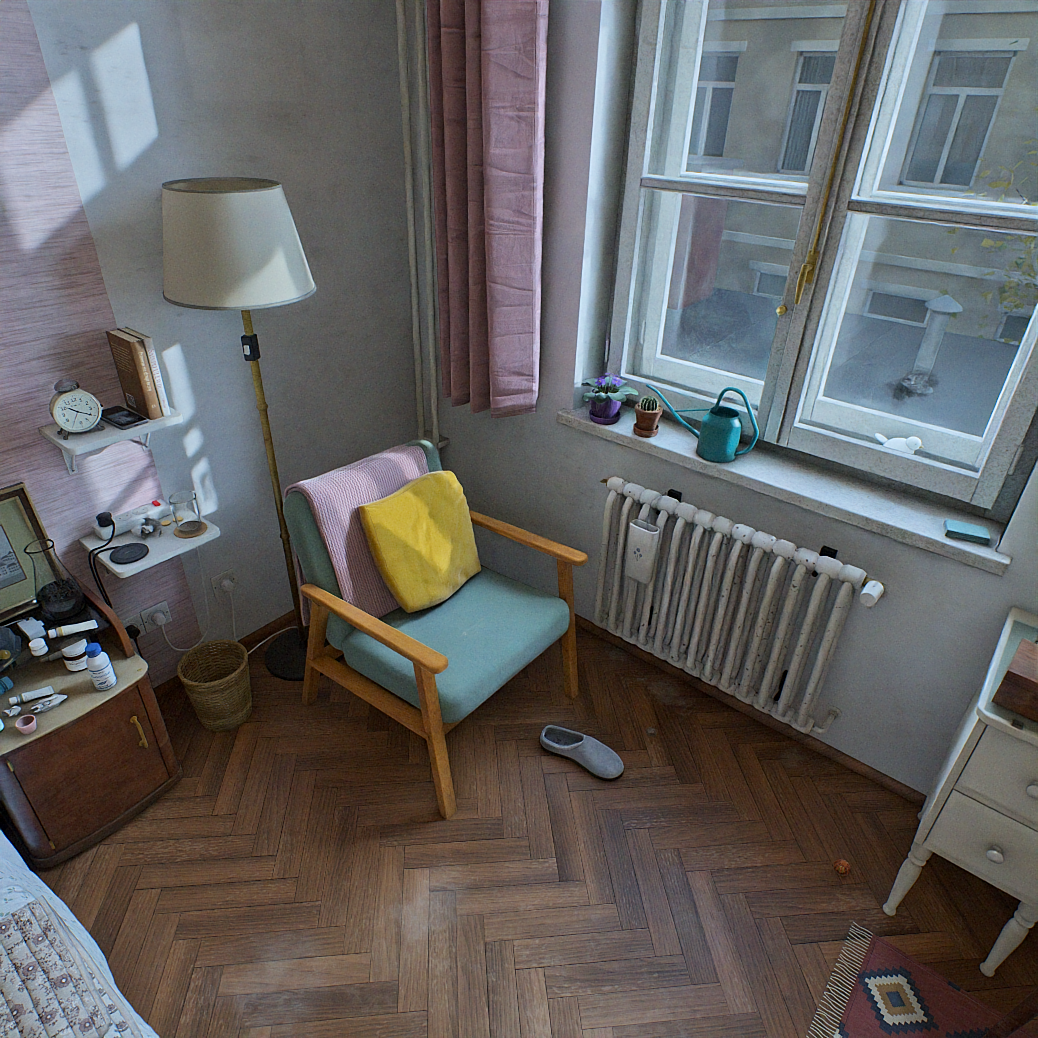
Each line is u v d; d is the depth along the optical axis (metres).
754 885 1.850
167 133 1.785
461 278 2.041
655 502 2.115
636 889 1.832
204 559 2.315
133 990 1.598
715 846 1.943
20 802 1.687
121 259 1.805
